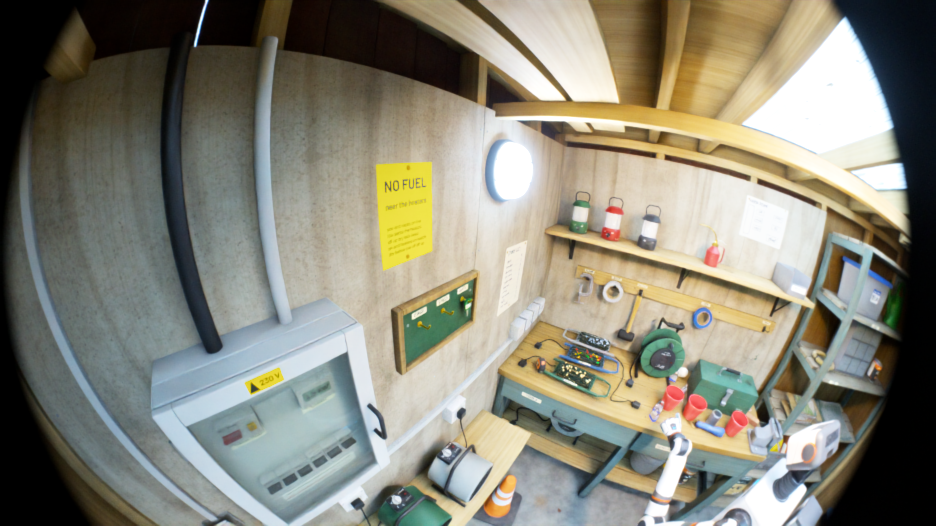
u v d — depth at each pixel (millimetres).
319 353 305
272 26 226
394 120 447
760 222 742
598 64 326
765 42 173
